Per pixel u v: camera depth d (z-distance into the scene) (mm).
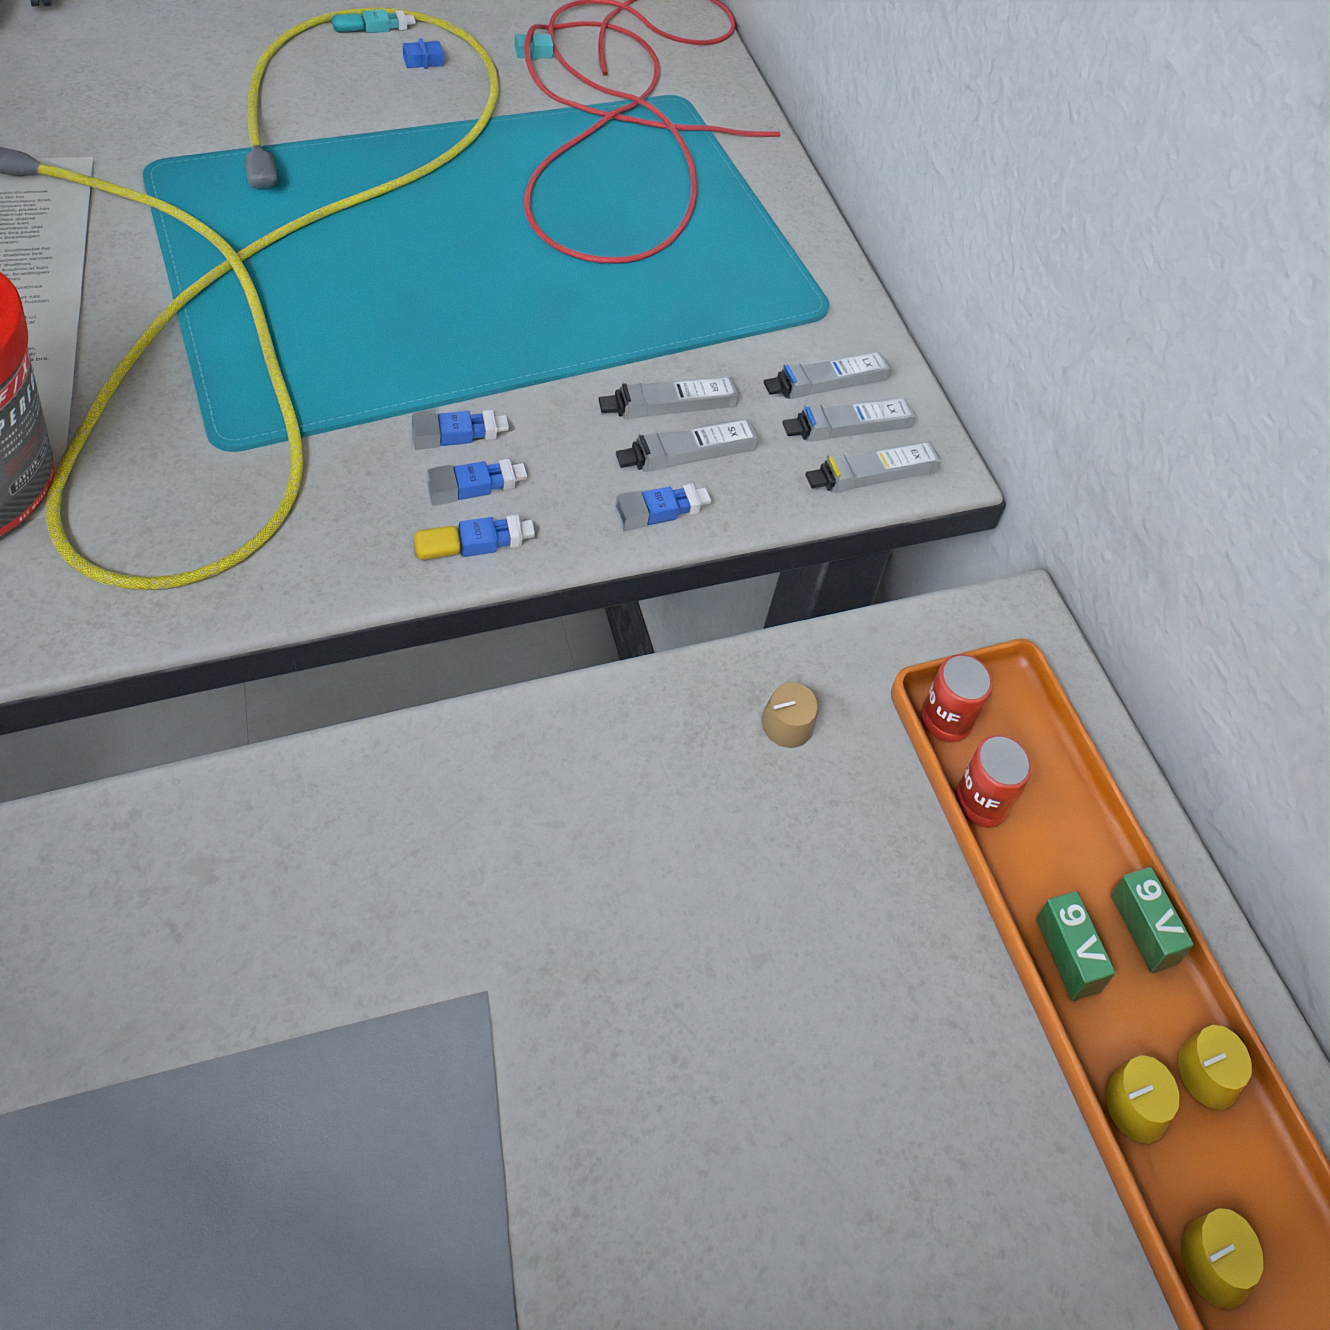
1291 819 504
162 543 562
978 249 676
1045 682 581
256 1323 388
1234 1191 455
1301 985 509
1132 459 574
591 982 466
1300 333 477
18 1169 404
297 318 664
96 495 574
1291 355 482
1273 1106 475
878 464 657
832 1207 432
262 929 461
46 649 520
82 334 637
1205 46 509
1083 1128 462
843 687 570
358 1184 414
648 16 944
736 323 720
